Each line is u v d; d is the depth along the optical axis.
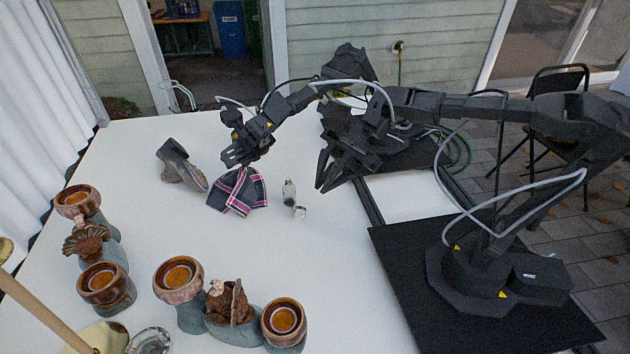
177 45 3.861
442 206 0.977
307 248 0.859
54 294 0.760
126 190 1.035
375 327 0.699
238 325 0.614
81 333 0.683
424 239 0.835
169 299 0.575
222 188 0.986
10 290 0.471
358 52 0.828
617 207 2.041
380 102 0.583
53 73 1.091
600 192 2.147
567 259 1.745
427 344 0.637
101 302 0.673
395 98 0.579
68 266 0.818
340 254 0.844
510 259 0.691
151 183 1.060
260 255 0.842
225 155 0.797
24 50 0.965
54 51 1.121
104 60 2.364
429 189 1.035
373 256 0.839
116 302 0.699
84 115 1.274
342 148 0.604
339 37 2.584
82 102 1.260
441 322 0.670
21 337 0.684
